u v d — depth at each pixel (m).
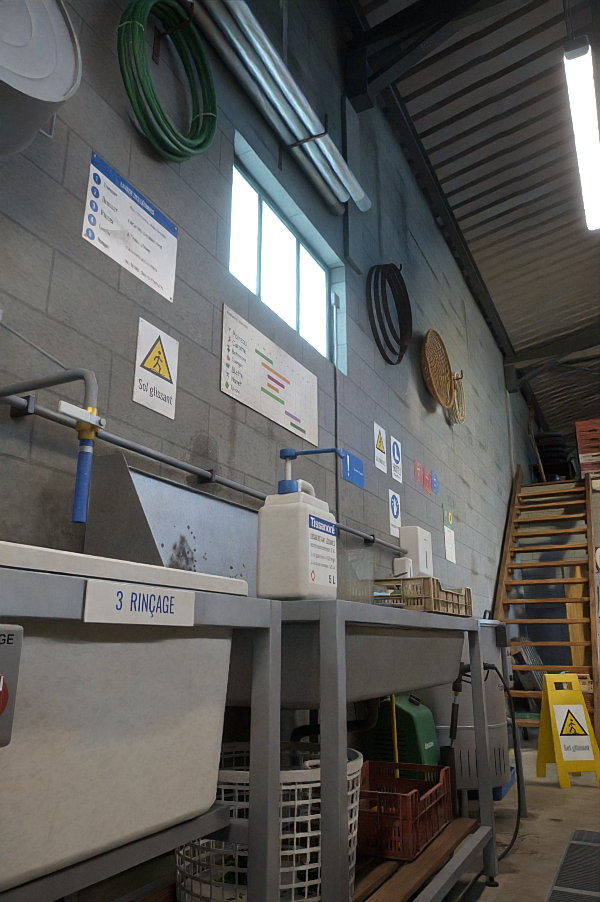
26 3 1.520
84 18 2.017
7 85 1.421
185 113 2.475
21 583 0.719
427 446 5.014
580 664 7.145
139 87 2.230
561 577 8.164
